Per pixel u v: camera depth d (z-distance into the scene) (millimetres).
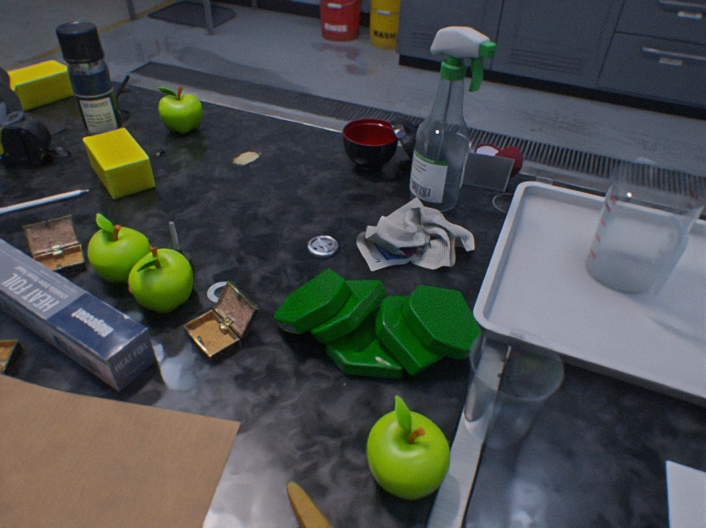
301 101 3054
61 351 643
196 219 846
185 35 3806
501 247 768
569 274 765
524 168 985
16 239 799
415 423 513
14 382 596
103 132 944
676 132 2886
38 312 617
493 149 981
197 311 699
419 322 615
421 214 791
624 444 571
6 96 971
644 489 535
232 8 4287
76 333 595
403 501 520
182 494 518
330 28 3736
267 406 595
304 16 4175
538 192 897
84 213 851
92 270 753
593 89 3120
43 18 4002
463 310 664
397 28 3603
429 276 760
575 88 3155
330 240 804
